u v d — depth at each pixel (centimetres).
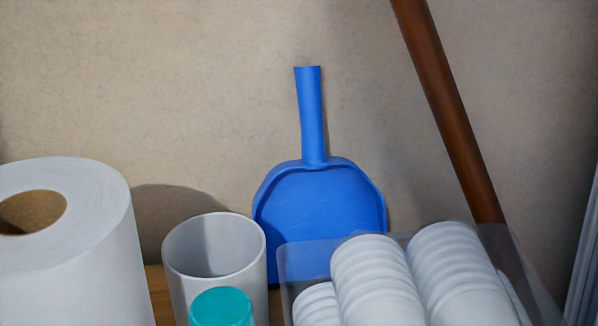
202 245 60.0
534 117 69.3
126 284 41.6
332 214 66.7
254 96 64.6
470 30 63.5
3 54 59.9
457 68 65.4
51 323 38.7
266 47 62.1
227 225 59.3
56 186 42.9
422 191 72.7
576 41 65.3
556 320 85.4
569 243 78.9
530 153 71.6
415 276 55.6
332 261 56.9
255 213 66.0
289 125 66.7
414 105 67.0
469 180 61.3
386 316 49.1
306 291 59.2
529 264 80.0
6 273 36.8
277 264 67.0
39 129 64.0
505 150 71.1
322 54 63.1
